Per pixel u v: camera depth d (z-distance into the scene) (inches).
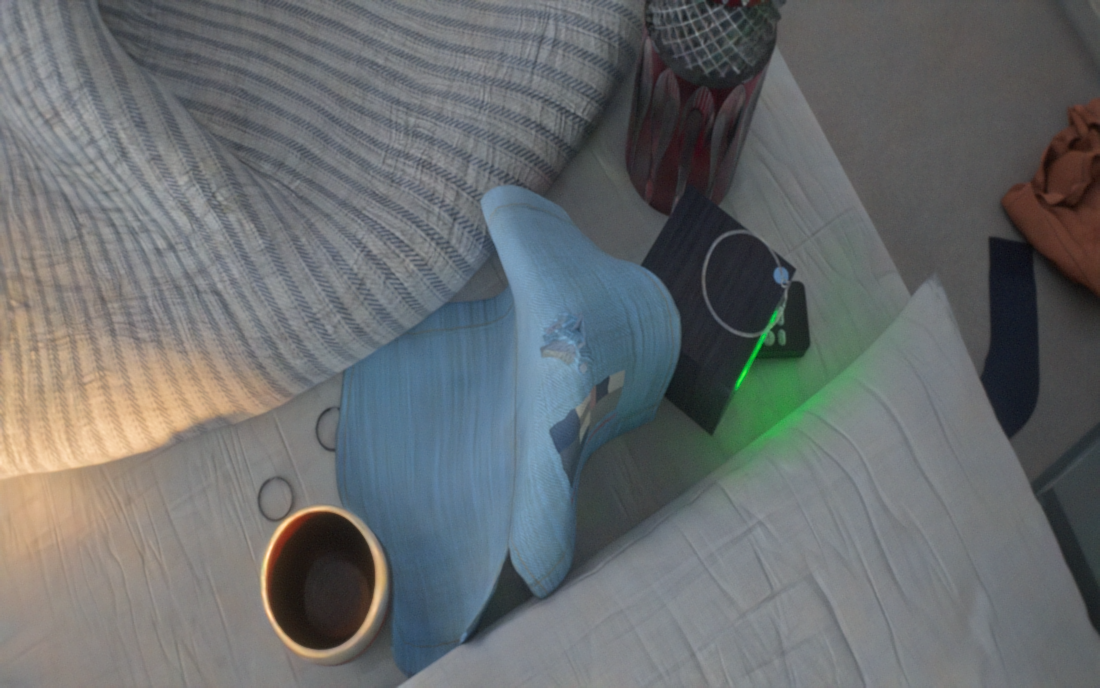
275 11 30.82
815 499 24.80
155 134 27.61
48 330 27.86
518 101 29.85
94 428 27.33
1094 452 31.48
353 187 29.10
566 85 30.23
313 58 30.50
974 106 60.55
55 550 28.83
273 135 29.69
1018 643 23.31
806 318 30.17
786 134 32.56
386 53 30.43
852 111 60.24
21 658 27.87
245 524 29.17
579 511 29.36
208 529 29.11
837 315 30.98
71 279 28.49
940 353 26.81
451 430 29.42
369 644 26.15
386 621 26.87
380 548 26.49
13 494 29.30
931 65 61.33
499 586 28.74
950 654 23.16
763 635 23.44
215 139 28.67
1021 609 23.68
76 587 28.53
